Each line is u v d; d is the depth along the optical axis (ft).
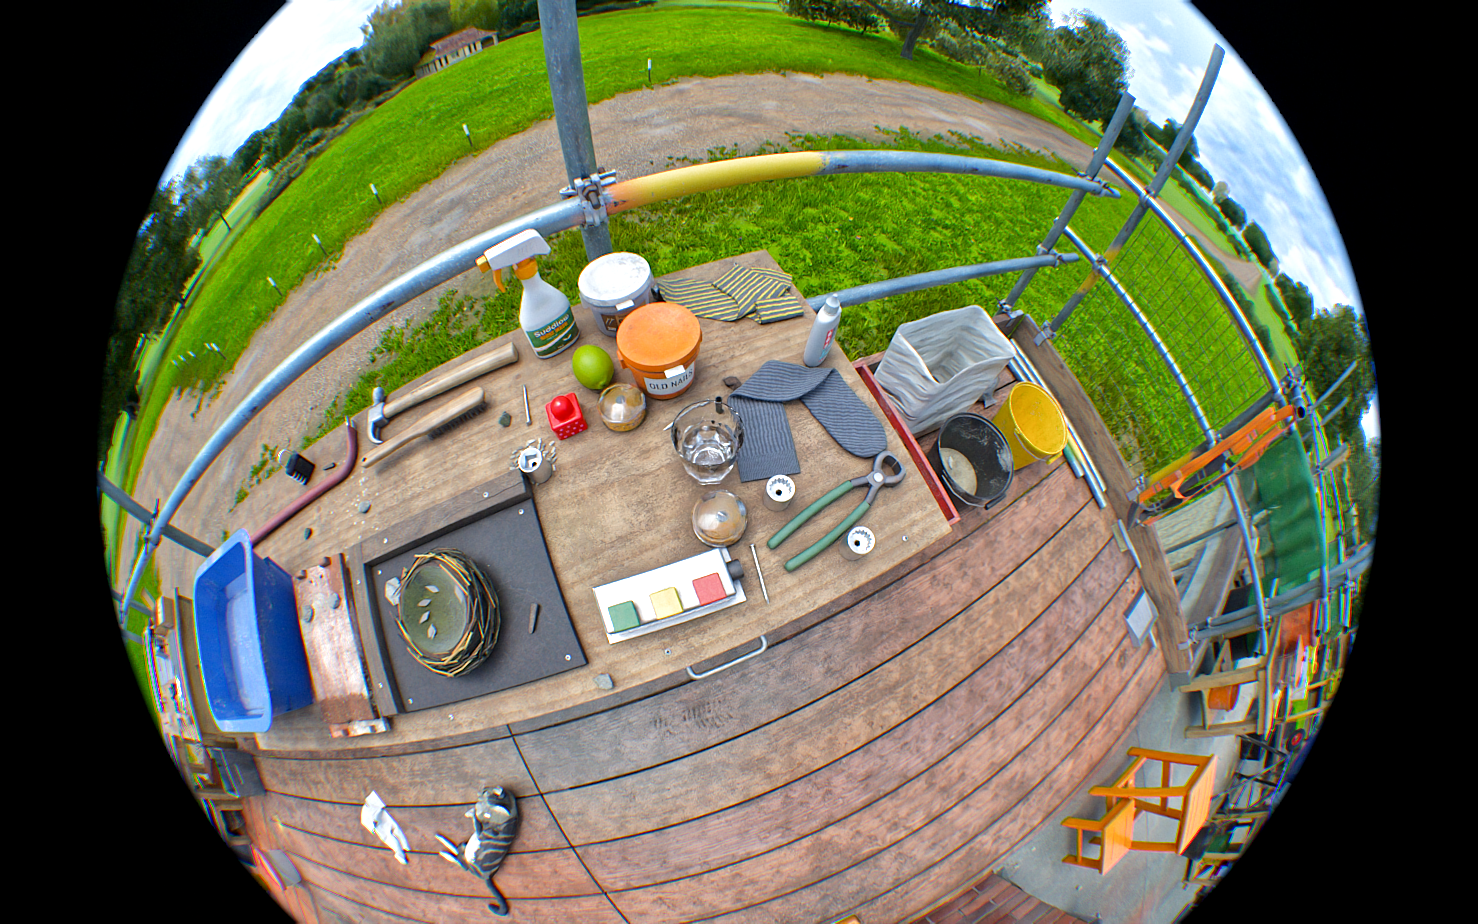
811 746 3.679
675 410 1.985
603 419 1.948
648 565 1.692
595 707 3.736
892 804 3.350
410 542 1.538
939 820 3.203
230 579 1.052
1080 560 4.575
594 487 1.814
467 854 2.393
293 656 1.132
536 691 1.435
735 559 1.619
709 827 3.227
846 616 4.278
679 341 1.752
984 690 3.903
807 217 19.472
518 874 2.613
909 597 4.375
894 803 3.354
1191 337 21.379
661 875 2.889
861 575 1.715
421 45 69.375
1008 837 2.947
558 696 1.437
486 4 72.594
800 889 2.857
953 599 4.368
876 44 58.773
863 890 2.802
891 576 4.469
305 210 25.271
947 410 4.677
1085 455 5.131
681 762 3.553
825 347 1.984
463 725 1.316
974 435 4.607
